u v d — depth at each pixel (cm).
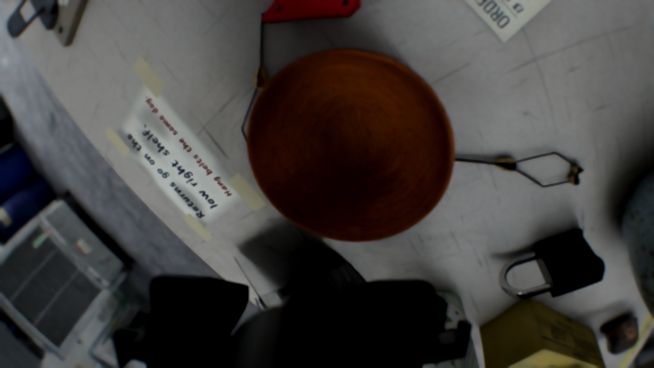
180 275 11.1
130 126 20.9
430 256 24.0
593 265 14.6
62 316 153.7
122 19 13.7
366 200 18.7
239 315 16.1
